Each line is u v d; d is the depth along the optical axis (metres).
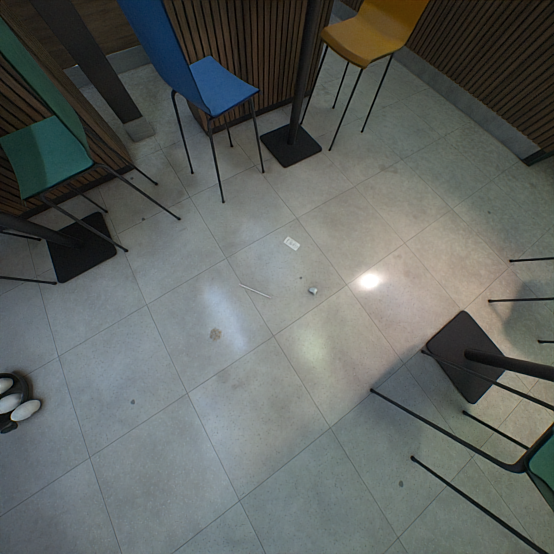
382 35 0.798
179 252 0.940
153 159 1.112
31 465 0.668
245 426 0.731
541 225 1.056
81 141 0.477
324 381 0.787
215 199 1.036
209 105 0.629
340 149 1.175
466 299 0.909
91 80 0.822
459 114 1.325
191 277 0.904
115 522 0.629
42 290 0.864
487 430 0.743
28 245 0.929
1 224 0.621
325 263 0.944
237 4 0.720
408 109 1.319
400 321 0.869
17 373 0.758
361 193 1.078
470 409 0.765
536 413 0.765
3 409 0.657
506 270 0.962
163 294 0.876
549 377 0.556
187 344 0.816
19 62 0.341
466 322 0.859
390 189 1.094
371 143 1.201
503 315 0.890
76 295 0.862
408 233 1.010
